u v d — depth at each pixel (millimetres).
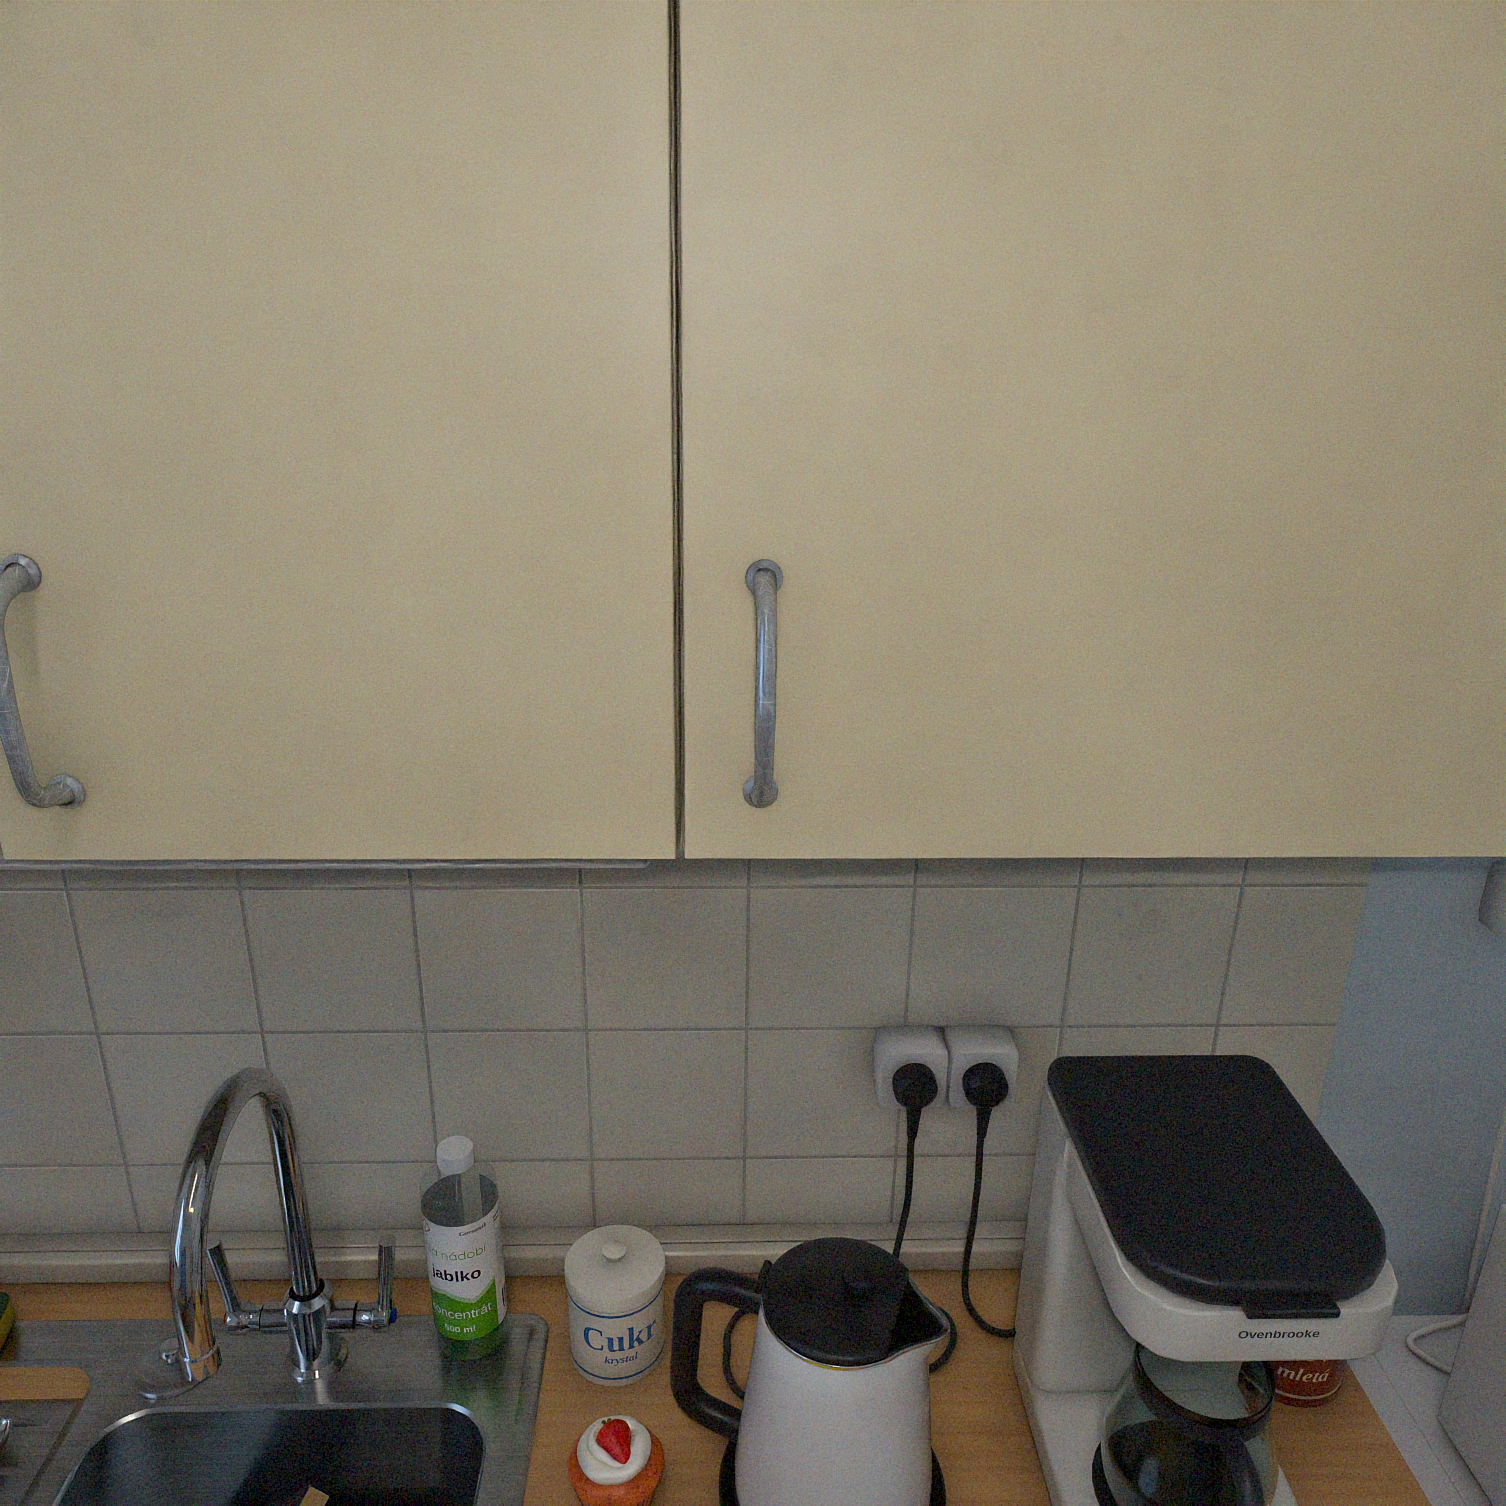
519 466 641
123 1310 1145
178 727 687
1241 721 708
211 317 609
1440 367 639
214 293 605
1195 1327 775
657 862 1073
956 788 717
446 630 672
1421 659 697
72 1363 1087
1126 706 702
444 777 703
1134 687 698
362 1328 1070
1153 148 596
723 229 603
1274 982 1140
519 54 572
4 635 628
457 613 668
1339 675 699
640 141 587
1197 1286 770
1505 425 651
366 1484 1074
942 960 1119
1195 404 641
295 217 594
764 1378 886
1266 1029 1159
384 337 616
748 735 700
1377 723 711
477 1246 1047
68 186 586
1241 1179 855
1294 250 615
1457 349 636
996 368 631
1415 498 663
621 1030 1135
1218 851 738
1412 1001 1163
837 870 1082
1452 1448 1084
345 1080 1145
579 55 573
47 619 662
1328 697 704
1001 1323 1145
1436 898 1123
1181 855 738
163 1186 1182
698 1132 1180
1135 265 615
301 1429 1054
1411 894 1120
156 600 660
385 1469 1070
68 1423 1032
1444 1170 1239
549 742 698
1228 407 642
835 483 650
